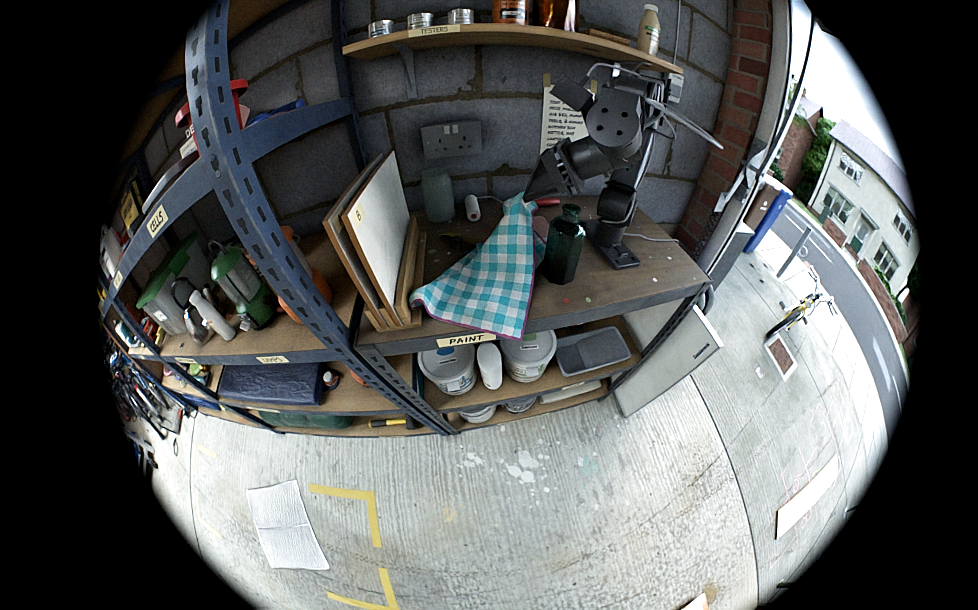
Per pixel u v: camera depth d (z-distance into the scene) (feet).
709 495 2.148
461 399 2.293
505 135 1.853
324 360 1.192
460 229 1.913
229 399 1.603
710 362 3.994
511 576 1.705
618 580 1.459
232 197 0.422
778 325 3.618
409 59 1.189
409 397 1.788
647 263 1.658
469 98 1.554
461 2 0.923
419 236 1.783
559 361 2.440
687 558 1.406
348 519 2.027
